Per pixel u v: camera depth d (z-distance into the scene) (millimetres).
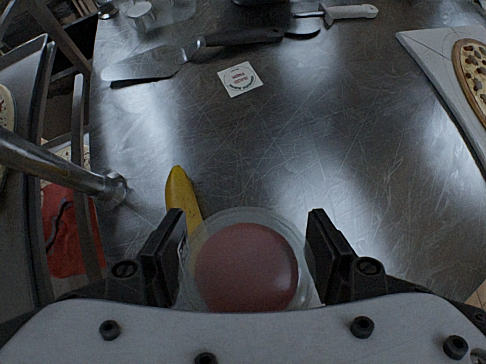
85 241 292
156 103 288
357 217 249
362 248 235
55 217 453
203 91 301
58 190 493
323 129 293
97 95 286
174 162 258
